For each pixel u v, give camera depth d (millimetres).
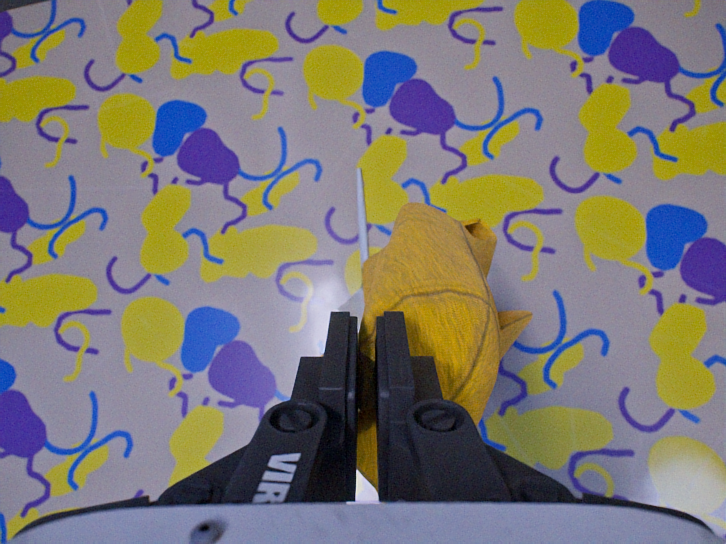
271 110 590
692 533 69
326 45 599
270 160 578
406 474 104
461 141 565
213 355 543
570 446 500
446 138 567
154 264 566
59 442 538
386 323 135
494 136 563
